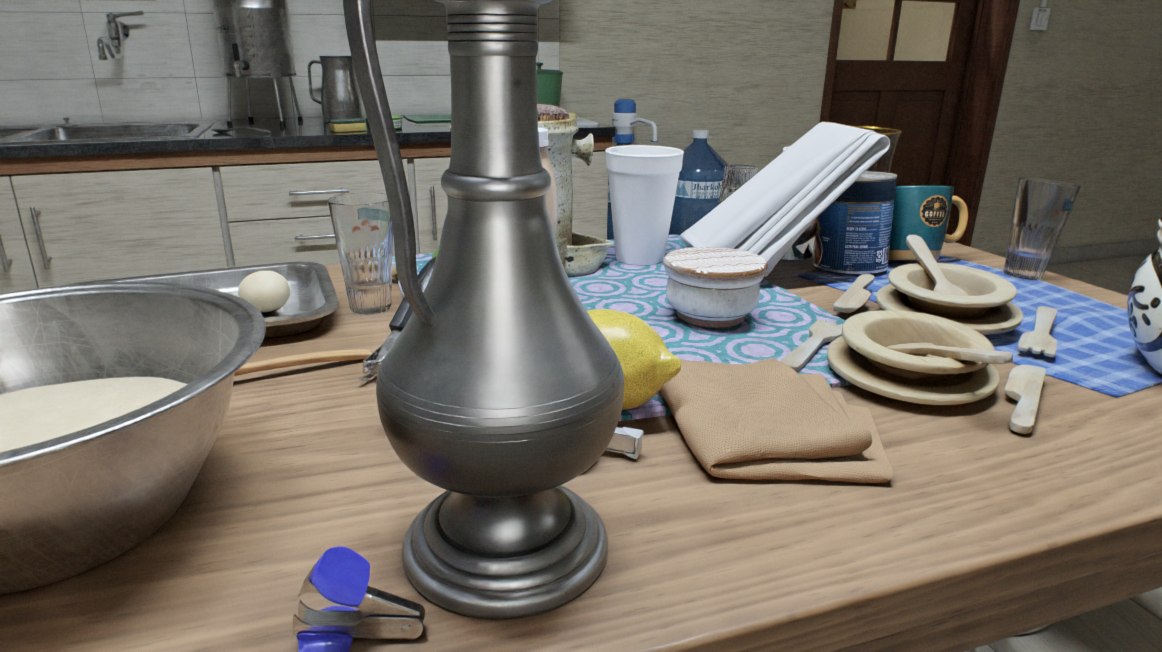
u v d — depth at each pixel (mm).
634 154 924
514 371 310
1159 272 587
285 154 2065
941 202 872
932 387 555
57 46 2266
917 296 685
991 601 401
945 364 541
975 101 3606
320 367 618
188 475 393
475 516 367
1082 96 3689
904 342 624
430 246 2293
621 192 869
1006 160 3671
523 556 363
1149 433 521
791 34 3059
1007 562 393
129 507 356
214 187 2038
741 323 714
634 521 421
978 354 523
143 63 2357
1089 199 3957
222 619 345
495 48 290
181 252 2068
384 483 455
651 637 337
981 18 3518
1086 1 3492
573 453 323
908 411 551
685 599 361
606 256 939
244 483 453
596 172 2384
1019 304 785
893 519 424
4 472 300
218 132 2120
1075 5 3479
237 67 2153
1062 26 3497
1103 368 625
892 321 626
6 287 1956
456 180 309
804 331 695
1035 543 403
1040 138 3694
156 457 353
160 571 376
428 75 2651
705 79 3006
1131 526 422
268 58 2222
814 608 356
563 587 356
